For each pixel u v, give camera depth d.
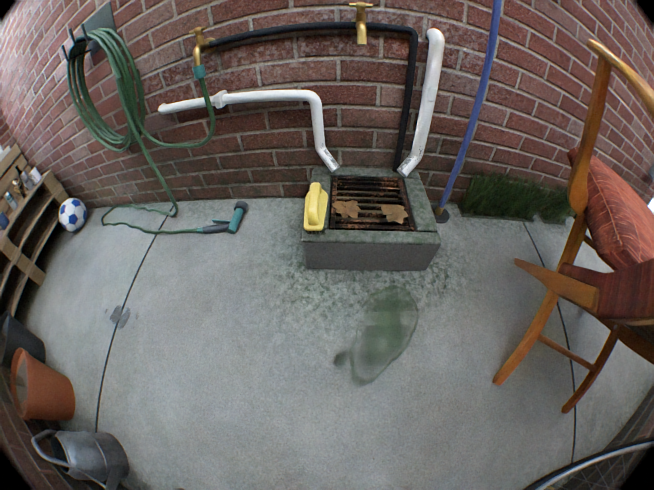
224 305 0.615
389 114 0.598
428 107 0.514
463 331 0.529
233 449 0.354
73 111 0.467
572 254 0.342
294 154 0.739
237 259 0.718
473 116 0.482
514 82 0.418
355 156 0.731
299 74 0.518
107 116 0.544
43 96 0.321
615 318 0.121
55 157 0.632
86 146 0.633
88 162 0.710
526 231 0.737
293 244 0.749
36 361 0.224
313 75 0.520
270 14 0.373
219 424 0.396
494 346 0.484
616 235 0.155
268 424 0.408
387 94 0.548
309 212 0.526
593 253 0.618
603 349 0.251
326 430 0.400
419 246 0.562
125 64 0.358
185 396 0.434
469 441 0.328
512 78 0.411
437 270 0.660
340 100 0.577
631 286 0.103
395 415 0.412
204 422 0.394
